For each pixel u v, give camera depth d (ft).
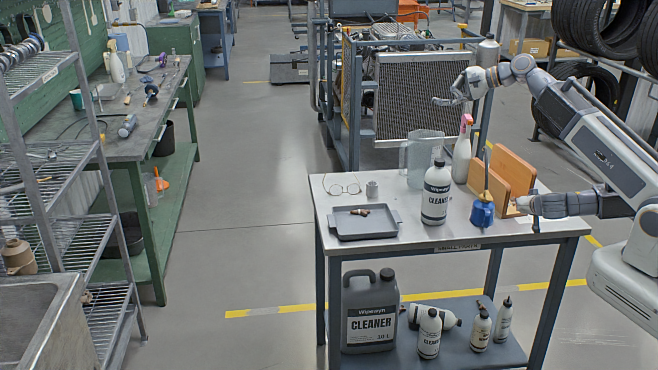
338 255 5.099
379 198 5.877
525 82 4.361
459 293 8.751
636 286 3.437
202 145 14.702
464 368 6.380
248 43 27.463
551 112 4.062
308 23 14.742
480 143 10.408
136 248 8.702
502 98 18.605
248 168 13.297
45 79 4.760
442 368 6.381
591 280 3.773
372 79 11.600
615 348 7.608
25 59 5.315
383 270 6.331
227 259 9.669
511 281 9.046
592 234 10.412
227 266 9.470
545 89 4.060
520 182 5.477
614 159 3.646
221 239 10.287
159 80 10.408
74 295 4.464
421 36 11.445
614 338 7.792
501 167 5.823
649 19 9.670
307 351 7.573
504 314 6.513
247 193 12.054
